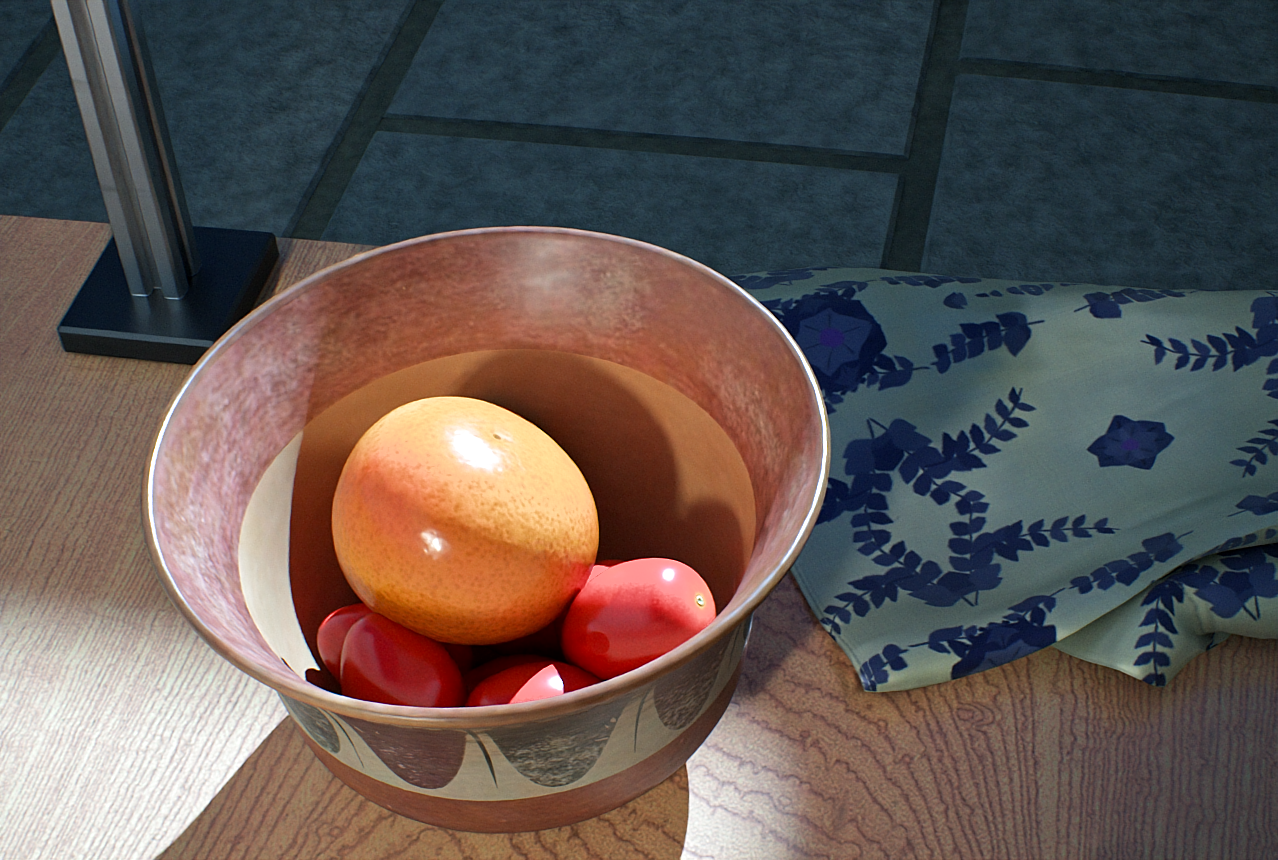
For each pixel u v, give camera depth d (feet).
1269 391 2.118
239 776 1.884
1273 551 1.937
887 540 2.037
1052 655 1.943
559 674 1.699
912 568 2.008
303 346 1.845
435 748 1.595
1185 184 6.340
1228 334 2.164
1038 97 6.689
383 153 6.630
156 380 2.273
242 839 1.834
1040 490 2.064
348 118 6.793
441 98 6.831
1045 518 2.034
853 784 1.850
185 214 2.291
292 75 6.976
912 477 2.084
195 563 1.658
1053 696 1.909
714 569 1.876
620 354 1.886
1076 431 2.111
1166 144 6.487
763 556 1.651
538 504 1.683
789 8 7.116
